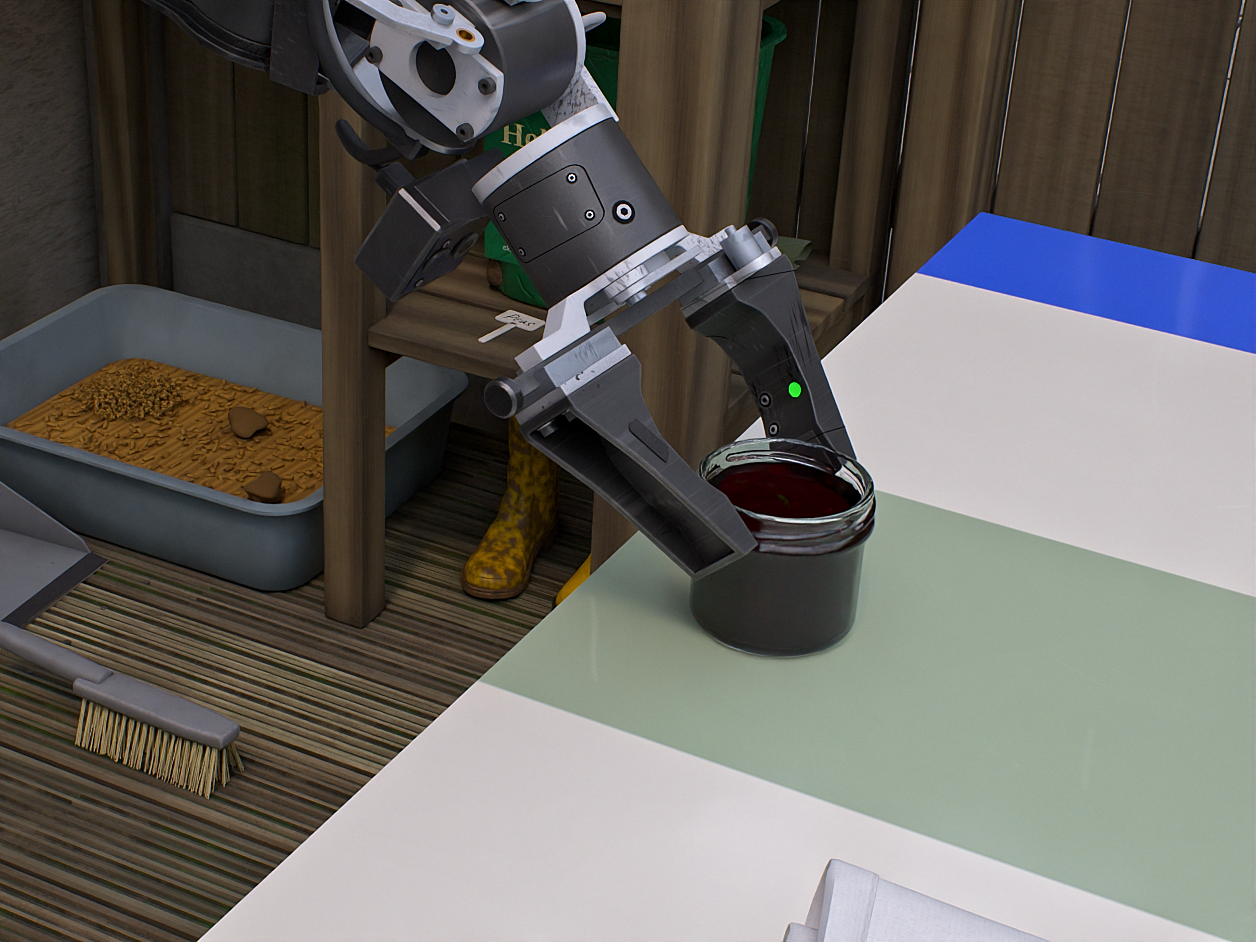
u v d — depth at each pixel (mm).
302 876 634
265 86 2455
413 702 1971
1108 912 640
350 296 1911
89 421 2364
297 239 2524
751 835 663
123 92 2438
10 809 1799
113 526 2168
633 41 1377
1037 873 655
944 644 768
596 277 727
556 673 737
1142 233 2055
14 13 2408
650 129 1397
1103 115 2028
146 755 1848
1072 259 1103
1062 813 682
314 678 1999
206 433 2350
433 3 723
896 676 747
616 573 799
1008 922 633
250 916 617
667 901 633
